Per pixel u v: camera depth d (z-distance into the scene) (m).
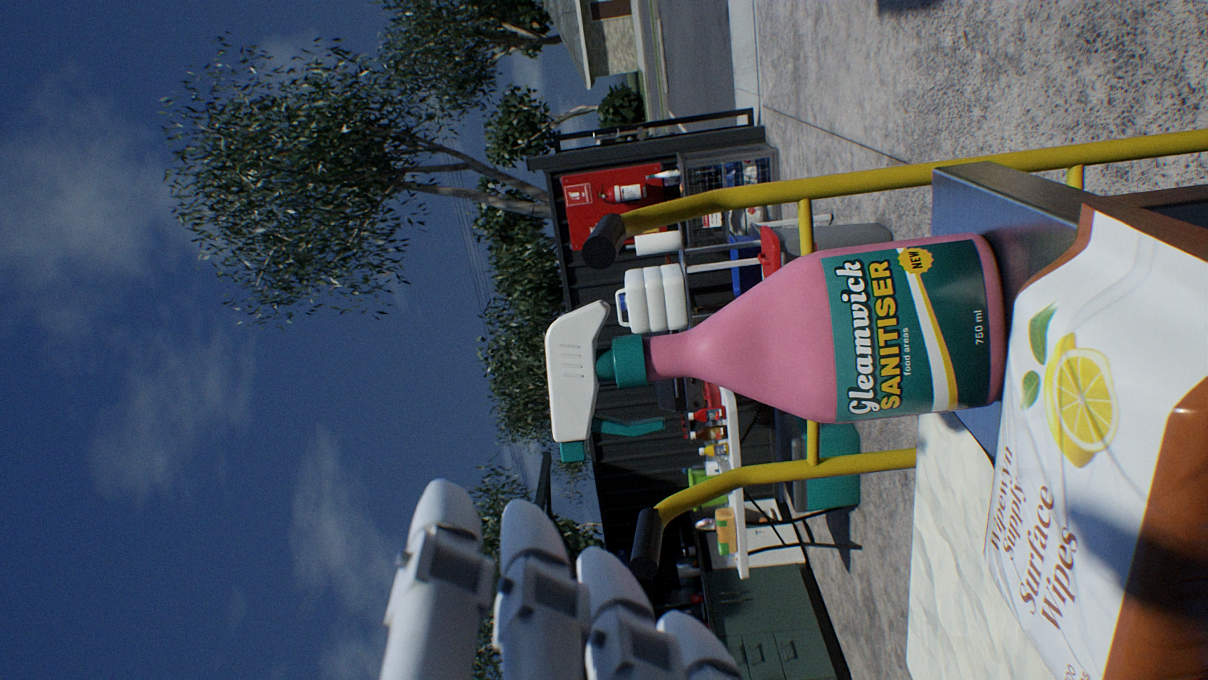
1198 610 0.246
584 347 0.444
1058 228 0.351
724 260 6.272
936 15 2.475
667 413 6.835
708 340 0.435
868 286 0.416
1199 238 0.295
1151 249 0.253
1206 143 0.742
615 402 6.804
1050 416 0.280
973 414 0.474
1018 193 0.399
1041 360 0.283
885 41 2.981
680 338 0.445
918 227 2.885
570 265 6.294
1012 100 2.058
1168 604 0.245
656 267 3.845
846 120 3.652
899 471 3.488
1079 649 0.280
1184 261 0.238
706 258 6.267
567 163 5.957
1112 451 0.245
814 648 5.232
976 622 0.505
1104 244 0.280
